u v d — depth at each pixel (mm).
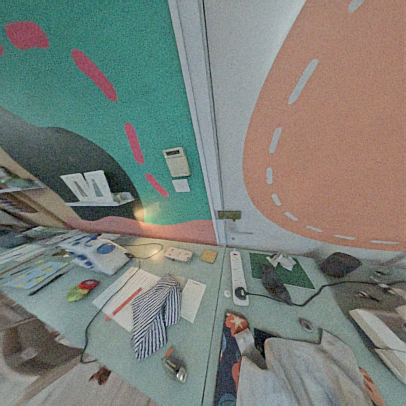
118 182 623
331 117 275
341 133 288
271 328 355
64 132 494
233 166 412
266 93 275
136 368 311
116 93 350
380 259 525
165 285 502
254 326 363
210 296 462
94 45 292
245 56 247
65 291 558
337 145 305
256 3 206
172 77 295
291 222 513
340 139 296
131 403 540
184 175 460
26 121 506
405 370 237
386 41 200
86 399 564
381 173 320
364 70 223
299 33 215
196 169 453
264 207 496
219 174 442
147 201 671
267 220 540
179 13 224
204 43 248
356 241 492
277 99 277
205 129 344
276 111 291
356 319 329
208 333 360
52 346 420
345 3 188
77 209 999
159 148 433
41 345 419
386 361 262
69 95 388
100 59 307
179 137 389
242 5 211
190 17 224
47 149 591
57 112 441
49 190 893
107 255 582
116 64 306
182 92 310
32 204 1114
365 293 400
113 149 489
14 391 610
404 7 179
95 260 536
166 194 591
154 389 278
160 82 308
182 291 493
